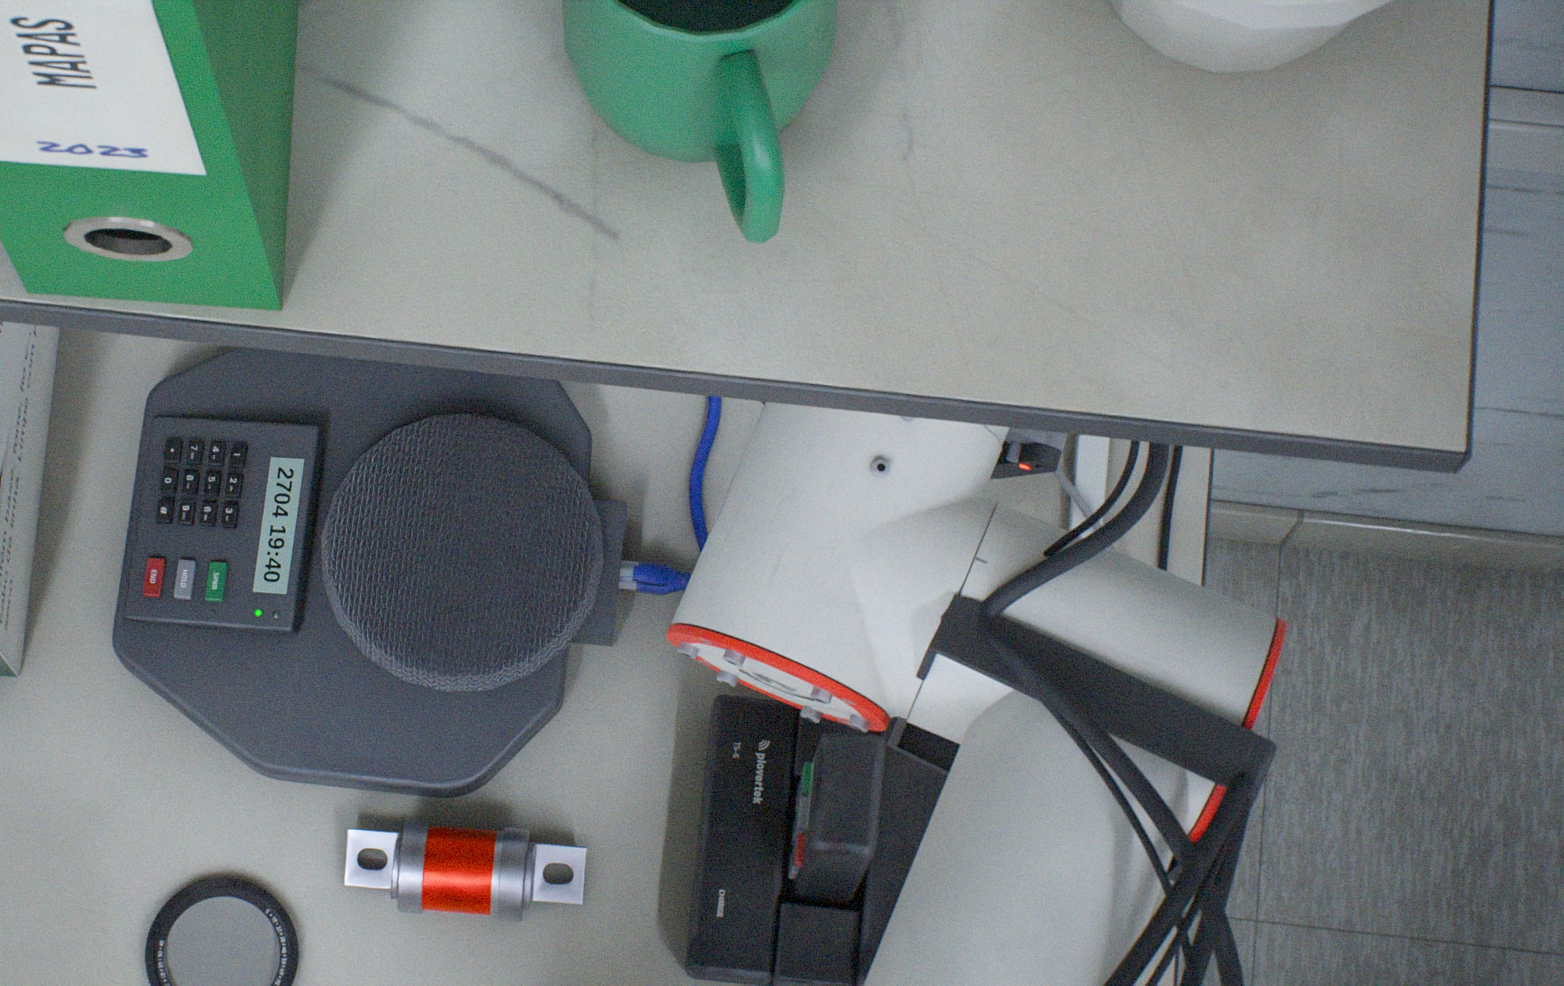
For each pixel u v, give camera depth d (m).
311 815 1.619
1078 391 1.082
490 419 1.619
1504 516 2.296
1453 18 1.110
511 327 1.090
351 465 1.632
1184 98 1.105
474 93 1.109
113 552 1.650
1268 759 1.180
